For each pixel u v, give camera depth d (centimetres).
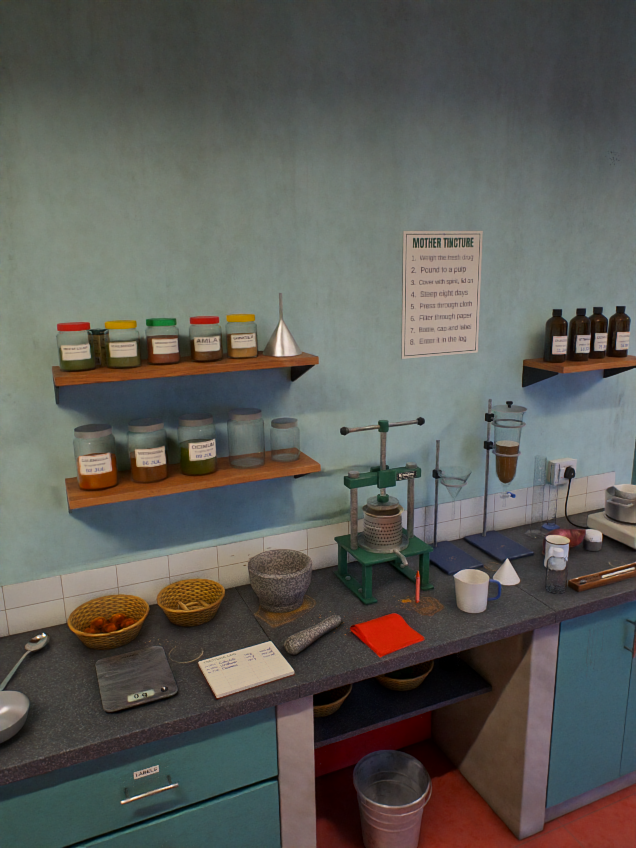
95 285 173.0
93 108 164.0
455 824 217.5
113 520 188.4
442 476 221.7
